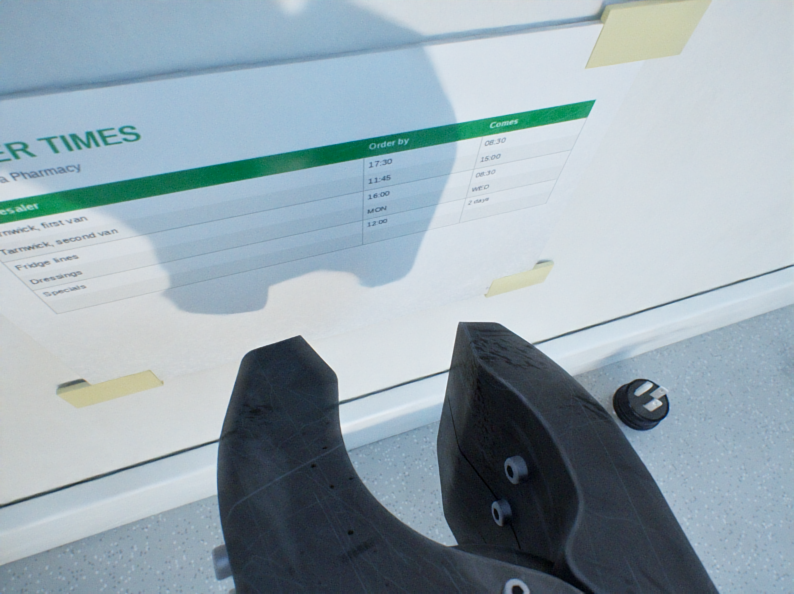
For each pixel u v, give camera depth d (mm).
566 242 257
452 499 159
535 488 113
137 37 106
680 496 397
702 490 402
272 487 89
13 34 98
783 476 414
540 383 121
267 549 80
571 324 374
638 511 91
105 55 107
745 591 366
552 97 158
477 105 150
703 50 170
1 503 291
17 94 105
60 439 249
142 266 159
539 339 378
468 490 148
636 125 193
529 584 79
